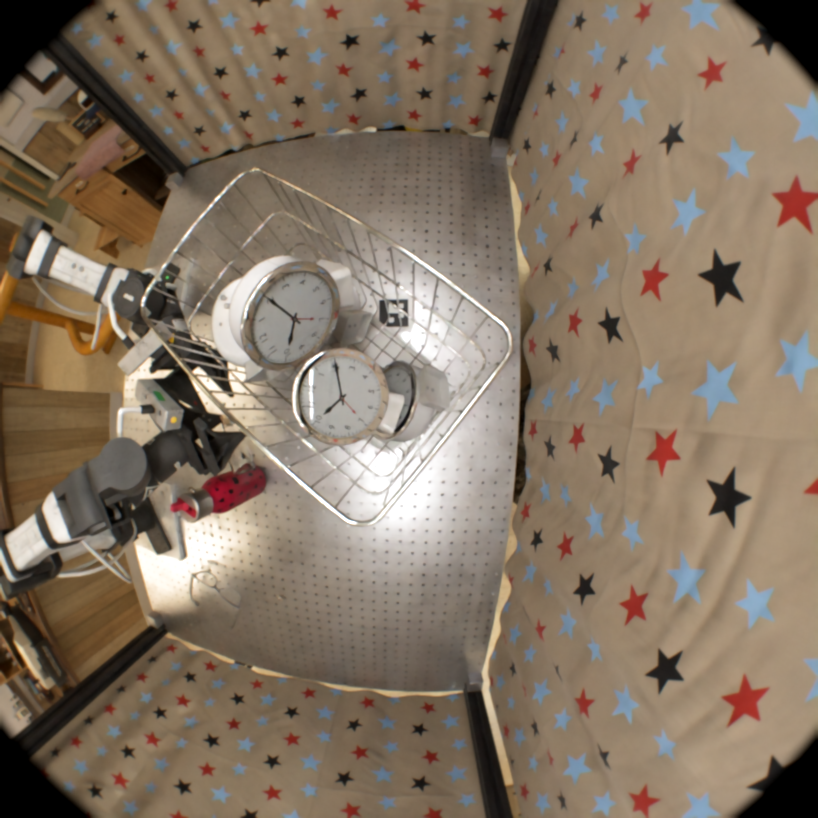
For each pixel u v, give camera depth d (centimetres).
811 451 5.9
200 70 24.6
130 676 32.8
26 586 11.5
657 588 17.3
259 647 54.1
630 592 20.4
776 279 7.6
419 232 54.1
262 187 54.1
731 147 7.0
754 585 7.9
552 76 24.8
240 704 41.1
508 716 35.8
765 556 7.7
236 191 54.1
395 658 54.2
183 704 33.6
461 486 54.1
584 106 22.7
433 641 54.1
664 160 14.0
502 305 54.1
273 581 54.1
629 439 24.1
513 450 54.1
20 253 12.9
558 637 29.8
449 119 51.1
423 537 54.1
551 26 18.1
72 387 133.1
